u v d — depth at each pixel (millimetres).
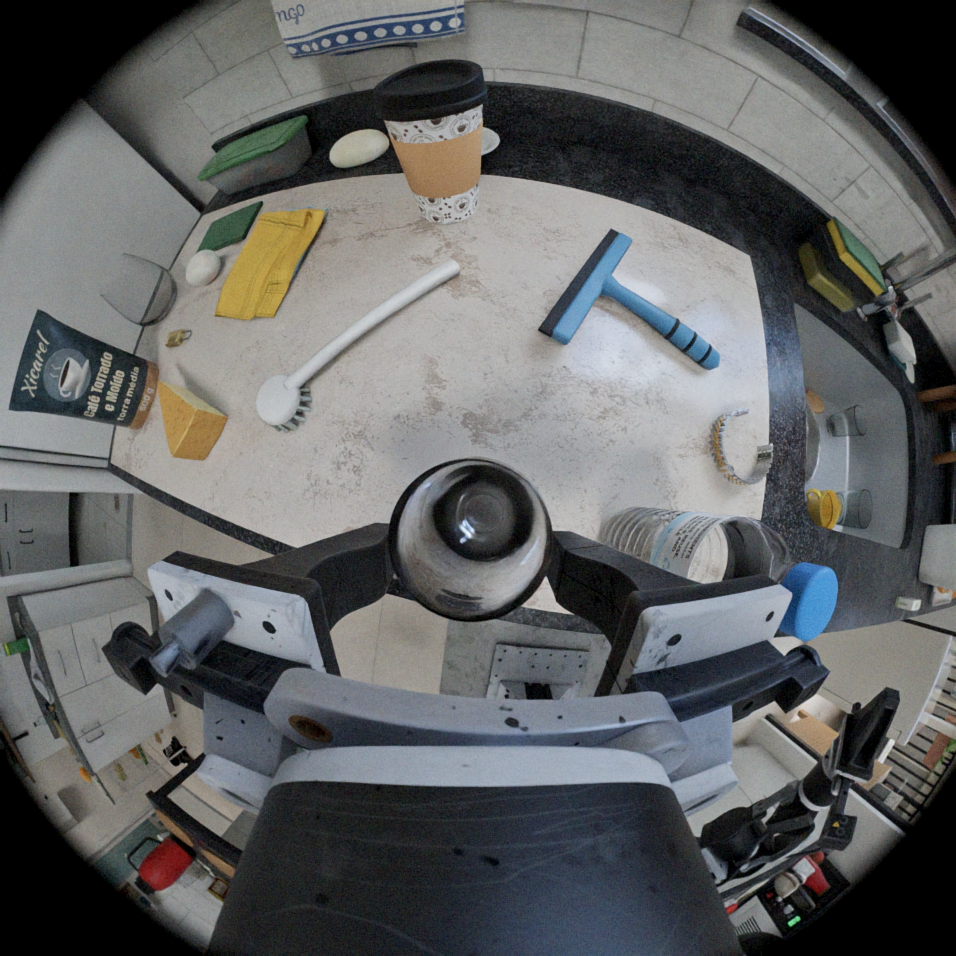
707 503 237
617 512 239
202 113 143
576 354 247
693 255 249
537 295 251
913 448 228
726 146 178
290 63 122
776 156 150
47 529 892
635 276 249
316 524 247
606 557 94
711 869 109
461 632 660
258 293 247
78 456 262
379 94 108
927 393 195
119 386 205
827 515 383
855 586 223
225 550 1172
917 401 225
